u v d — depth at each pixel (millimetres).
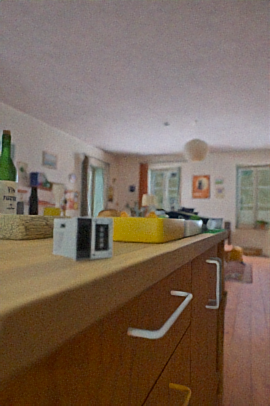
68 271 255
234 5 2819
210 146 8061
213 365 1168
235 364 1923
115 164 9800
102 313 247
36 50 3640
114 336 315
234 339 2324
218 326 1599
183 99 4974
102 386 291
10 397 182
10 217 563
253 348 2172
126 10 2902
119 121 6177
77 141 7659
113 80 4360
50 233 645
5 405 179
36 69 4104
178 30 3178
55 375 221
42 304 176
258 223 8491
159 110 5496
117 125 6445
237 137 7146
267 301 3460
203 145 5774
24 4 2910
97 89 4680
